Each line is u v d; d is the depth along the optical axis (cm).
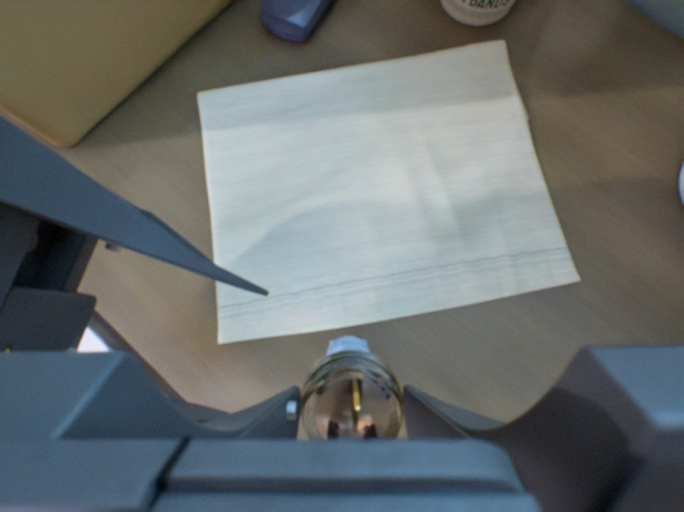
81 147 26.4
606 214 25.0
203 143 26.0
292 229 24.5
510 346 23.2
